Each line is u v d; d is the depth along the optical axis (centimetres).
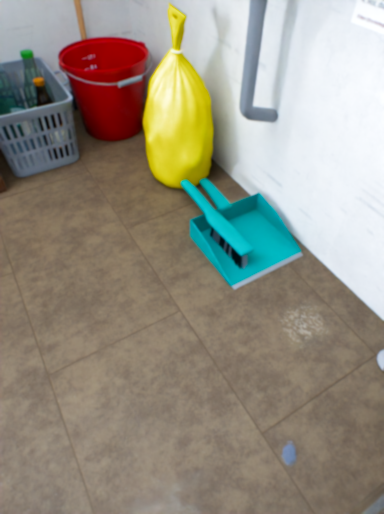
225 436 65.8
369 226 76.1
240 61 92.2
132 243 97.0
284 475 61.9
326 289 87.9
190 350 76.9
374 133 67.2
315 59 72.4
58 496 59.4
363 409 69.3
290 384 72.3
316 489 60.6
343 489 60.7
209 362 75.2
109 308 83.5
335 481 61.4
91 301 84.7
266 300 85.6
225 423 67.3
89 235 98.8
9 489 60.0
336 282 89.4
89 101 117.8
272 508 58.8
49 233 99.1
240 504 59.1
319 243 91.9
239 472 62.1
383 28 58.8
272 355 76.4
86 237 98.2
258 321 81.8
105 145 128.0
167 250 95.5
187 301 85.1
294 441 65.4
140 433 65.9
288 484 61.0
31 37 125.0
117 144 128.5
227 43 94.0
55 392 70.6
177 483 60.9
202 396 70.5
